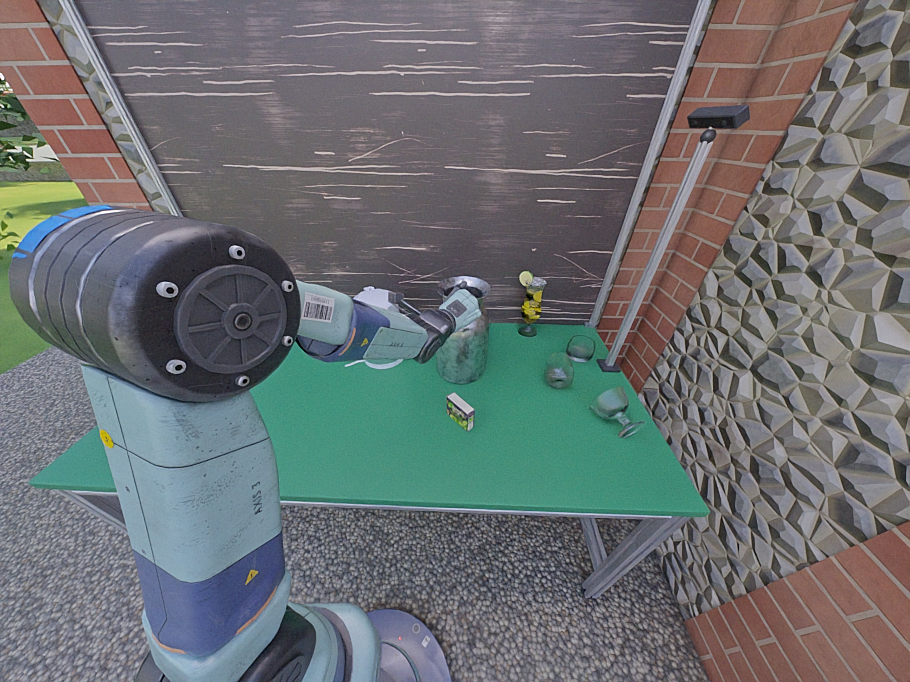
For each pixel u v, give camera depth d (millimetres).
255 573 241
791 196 738
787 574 733
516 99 789
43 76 837
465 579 1152
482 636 1021
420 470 699
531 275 1045
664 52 723
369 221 997
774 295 776
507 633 1028
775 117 768
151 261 124
